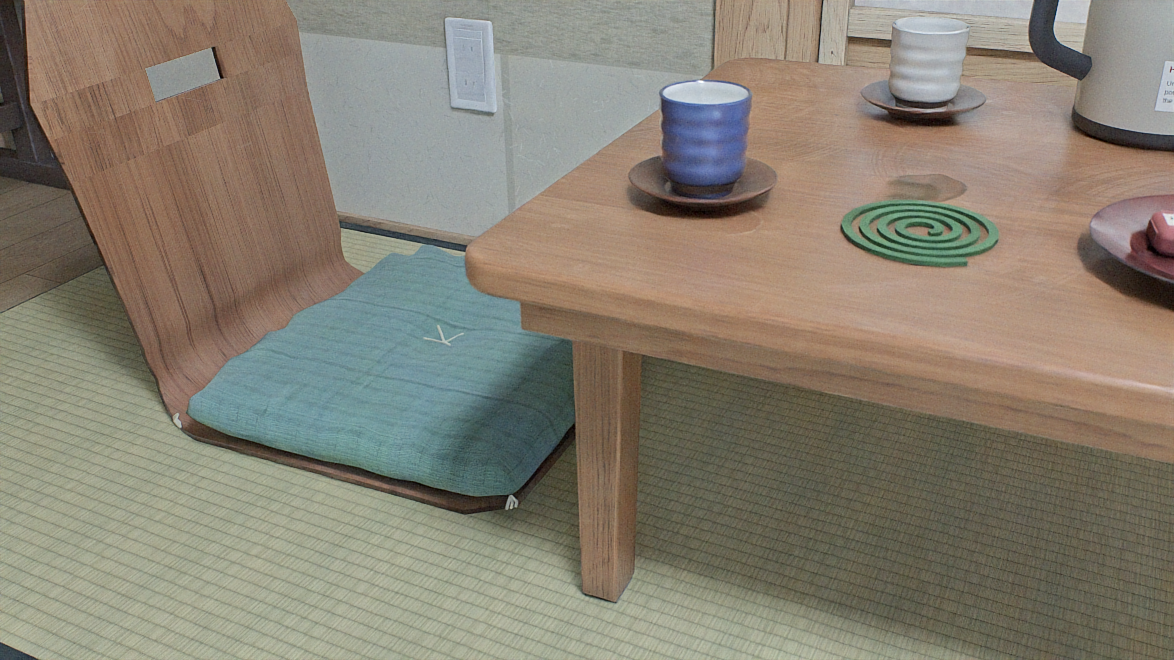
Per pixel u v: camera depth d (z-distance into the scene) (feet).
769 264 2.348
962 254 2.356
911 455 3.620
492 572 3.127
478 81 4.818
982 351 2.001
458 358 3.763
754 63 3.869
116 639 2.907
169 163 3.872
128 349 4.340
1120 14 2.893
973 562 3.140
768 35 4.148
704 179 2.587
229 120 4.122
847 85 3.600
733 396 3.966
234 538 3.278
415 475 3.341
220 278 4.091
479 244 2.464
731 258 2.379
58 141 3.475
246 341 4.187
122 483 3.535
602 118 4.651
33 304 4.711
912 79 3.188
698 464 3.589
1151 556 3.153
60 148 3.482
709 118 2.511
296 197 4.450
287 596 3.048
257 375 3.669
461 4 4.725
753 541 3.235
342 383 3.622
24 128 5.901
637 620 2.946
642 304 2.248
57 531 3.318
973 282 2.256
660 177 2.738
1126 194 2.690
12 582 3.114
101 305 4.694
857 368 2.200
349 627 2.936
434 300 4.154
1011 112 3.309
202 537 3.284
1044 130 3.149
